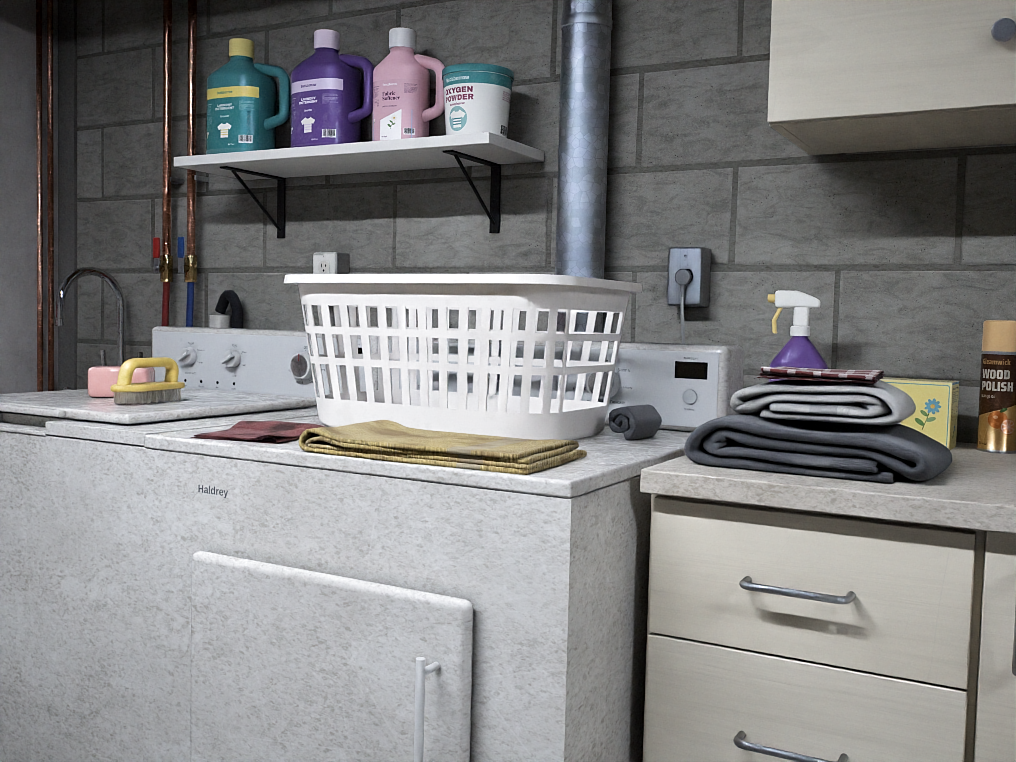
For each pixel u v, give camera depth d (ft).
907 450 4.097
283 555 4.645
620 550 4.392
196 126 8.617
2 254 9.056
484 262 7.281
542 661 4.004
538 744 4.027
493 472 4.090
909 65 4.861
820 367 5.640
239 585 4.663
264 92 7.674
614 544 4.327
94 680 5.423
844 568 4.051
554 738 3.991
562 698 3.966
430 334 5.146
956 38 4.756
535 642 4.016
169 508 4.998
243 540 4.764
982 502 3.735
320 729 4.459
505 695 4.093
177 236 8.783
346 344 5.435
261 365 7.357
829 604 4.085
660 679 4.456
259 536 4.713
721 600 4.306
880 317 5.973
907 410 4.314
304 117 7.369
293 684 4.525
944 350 5.809
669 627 4.426
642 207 6.678
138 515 5.204
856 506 3.940
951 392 5.301
